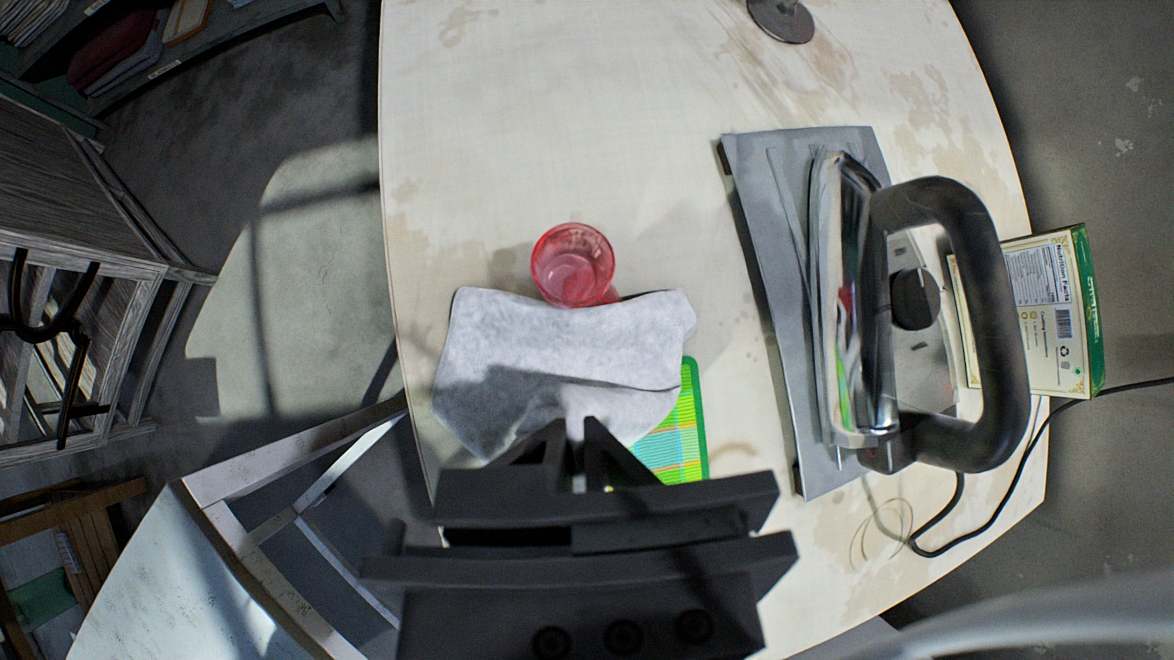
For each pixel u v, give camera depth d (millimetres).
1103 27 172
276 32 985
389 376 1014
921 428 219
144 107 912
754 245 273
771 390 285
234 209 967
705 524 92
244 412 957
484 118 269
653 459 271
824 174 260
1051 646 278
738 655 87
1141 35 134
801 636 285
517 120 272
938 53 324
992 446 162
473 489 100
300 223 994
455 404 251
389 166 261
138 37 671
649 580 80
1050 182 306
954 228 167
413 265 262
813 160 280
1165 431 184
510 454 125
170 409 919
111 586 185
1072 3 194
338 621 962
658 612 77
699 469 274
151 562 195
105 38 599
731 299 283
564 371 256
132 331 696
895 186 206
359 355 1006
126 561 191
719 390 281
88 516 673
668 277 280
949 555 306
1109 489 249
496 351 258
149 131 917
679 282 280
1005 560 396
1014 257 235
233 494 266
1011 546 390
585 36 279
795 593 285
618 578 81
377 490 998
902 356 222
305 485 973
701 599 79
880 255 224
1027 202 346
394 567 83
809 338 274
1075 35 209
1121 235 229
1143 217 198
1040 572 330
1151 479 194
